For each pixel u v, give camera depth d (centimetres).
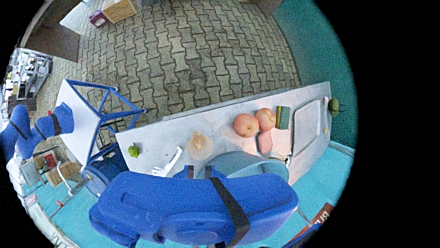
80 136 44.1
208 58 106.0
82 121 42.8
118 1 65.4
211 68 107.3
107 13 76.6
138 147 37.1
